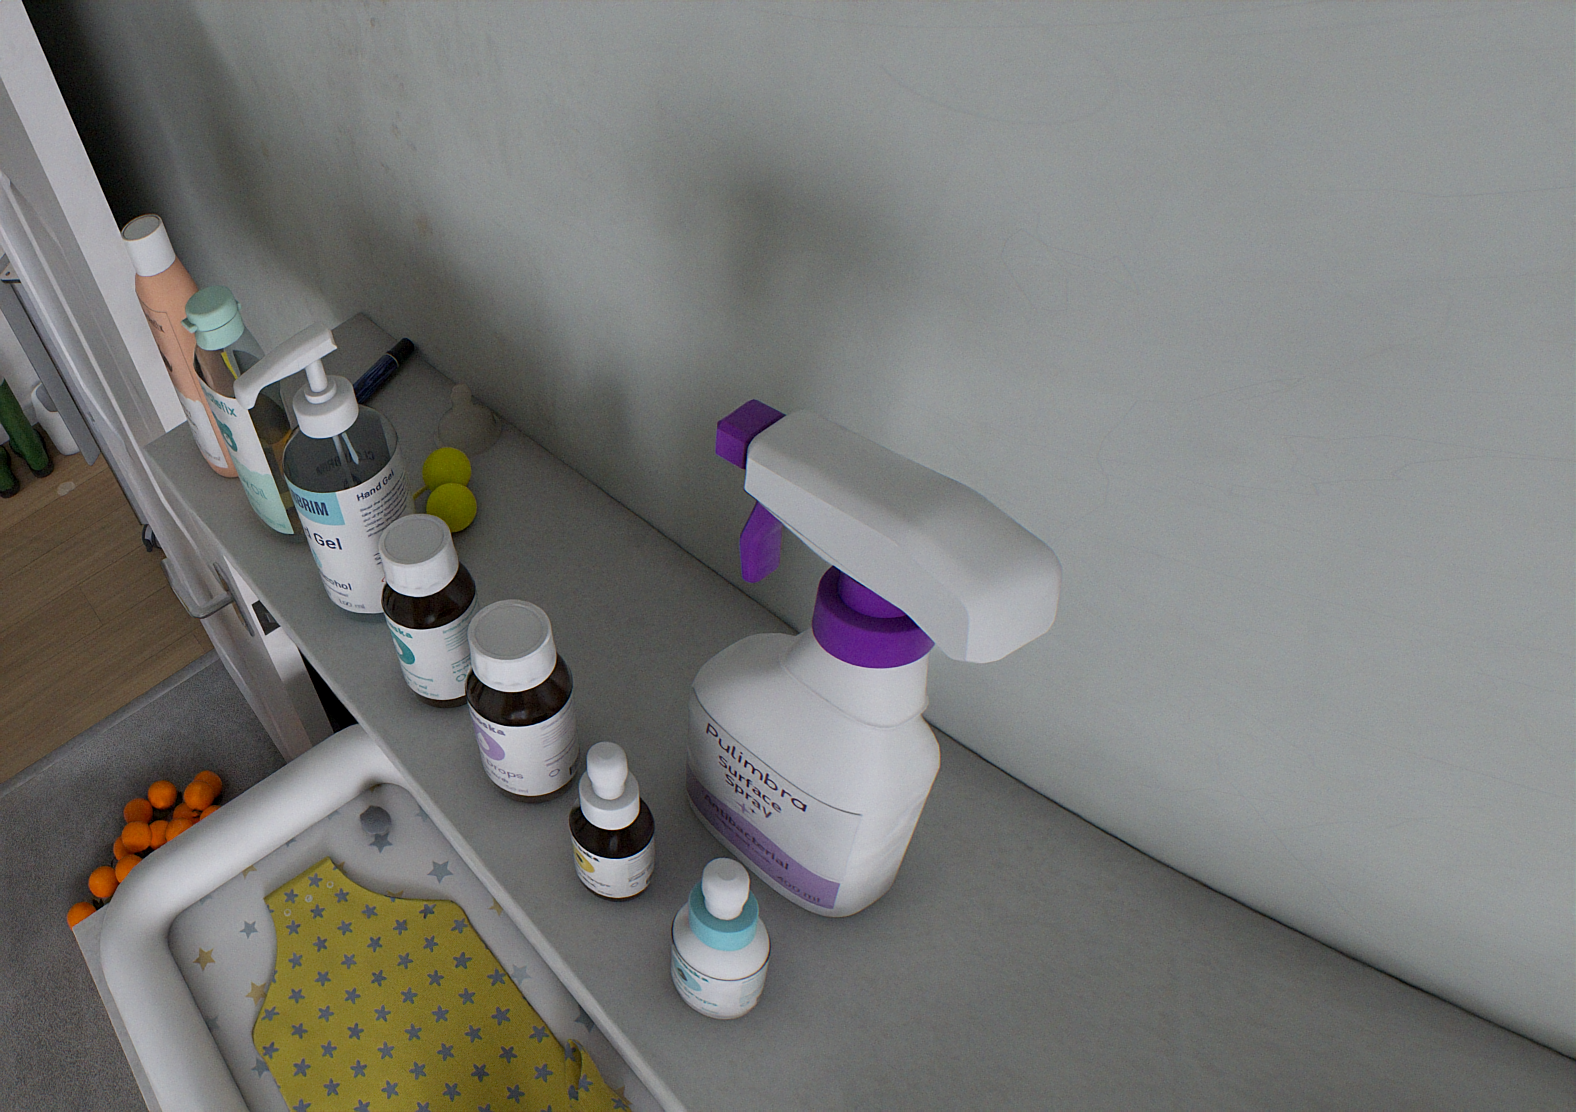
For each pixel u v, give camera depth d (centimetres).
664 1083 42.2
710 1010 42.3
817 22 34.0
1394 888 37.6
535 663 43.3
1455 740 33.7
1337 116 27.7
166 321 63.4
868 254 36.5
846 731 35.5
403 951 102.5
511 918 100.7
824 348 40.3
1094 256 31.4
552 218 51.1
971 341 35.2
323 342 48.7
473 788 52.6
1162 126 29.2
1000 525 27.9
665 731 51.1
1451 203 27.5
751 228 40.2
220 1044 103.4
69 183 80.4
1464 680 32.6
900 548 28.4
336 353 77.6
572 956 46.2
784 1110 40.5
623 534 59.1
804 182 37.1
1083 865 42.8
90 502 307.9
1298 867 39.0
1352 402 29.9
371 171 65.3
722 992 40.4
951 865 43.8
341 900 107.7
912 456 39.6
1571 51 26.1
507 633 43.9
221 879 113.0
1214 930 41.0
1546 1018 38.2
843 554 30.4
